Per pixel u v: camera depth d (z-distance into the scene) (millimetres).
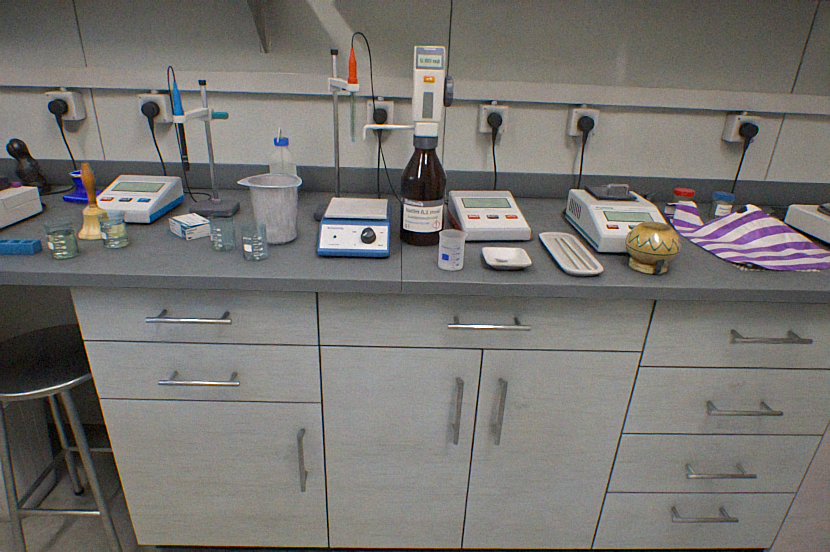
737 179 1579
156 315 1062
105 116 1468
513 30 1398
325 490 1272
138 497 1269
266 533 1328
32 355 1238
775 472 1276
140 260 1029
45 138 1489
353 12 1372
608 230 1142
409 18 1381
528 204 1508
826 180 1585
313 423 1184
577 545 1369
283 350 1102
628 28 1400
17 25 1367
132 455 1213
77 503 1571
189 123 1481
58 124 1399
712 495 1304
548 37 1406
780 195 1587
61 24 1368
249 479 1250
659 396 1172
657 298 1011
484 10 1376
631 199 1254
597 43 1414
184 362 1110
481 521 1324
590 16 1387
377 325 1081
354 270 1021
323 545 1349
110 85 1406
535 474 1261
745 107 1462
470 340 1101
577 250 1155
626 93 1441
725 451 1244
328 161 1534
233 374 1113
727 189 1576
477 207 1256
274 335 1087
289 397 1153
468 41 1407
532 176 1549
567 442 1222
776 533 1368
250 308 1059
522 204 1506
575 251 1133
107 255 1047
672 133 1518
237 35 1389
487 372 1135
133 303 1050
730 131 1478
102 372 1117
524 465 1248
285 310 1063
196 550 1442
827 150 1547
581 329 1095
